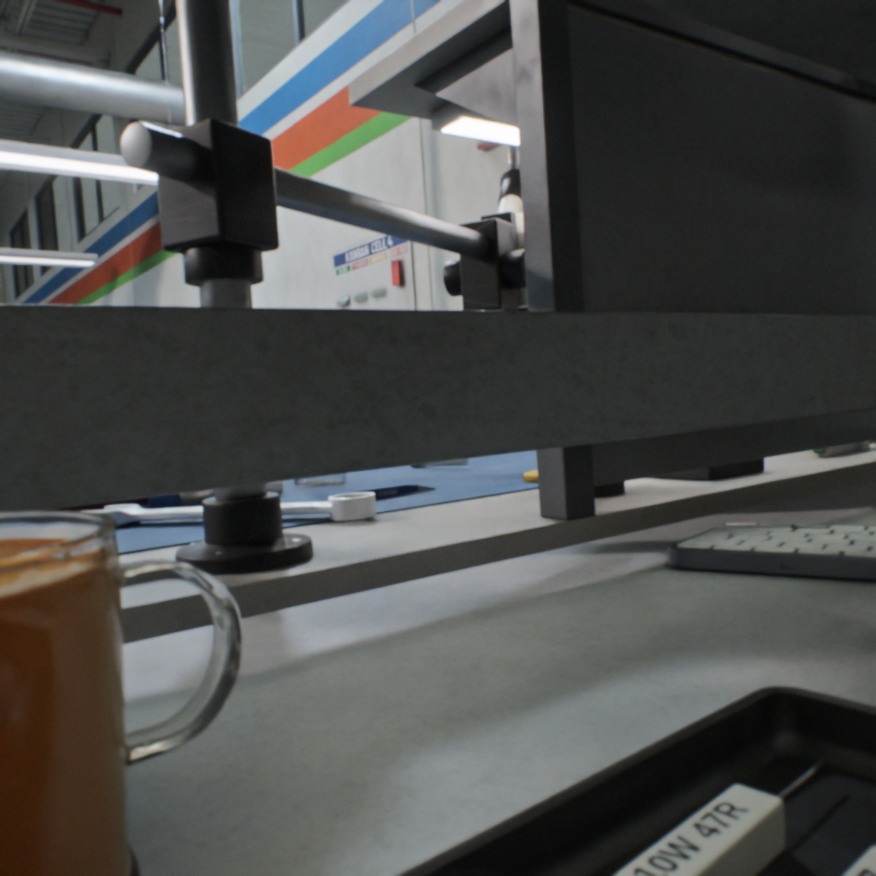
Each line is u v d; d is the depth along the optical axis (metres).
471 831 0.174
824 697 0.190
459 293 0.832
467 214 4.006
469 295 0.810
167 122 6.792
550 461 0.586
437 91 0.705
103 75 6.354
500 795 0.189
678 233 0.659
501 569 0.431
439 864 0.132
